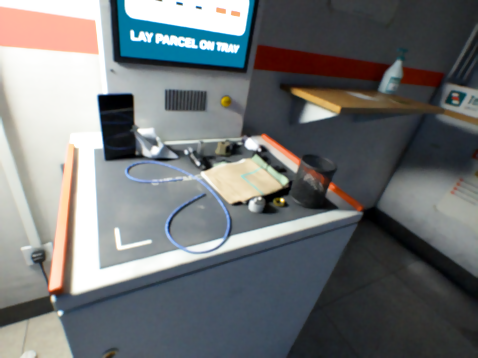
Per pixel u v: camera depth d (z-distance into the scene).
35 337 0.943
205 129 0.797
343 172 1.467
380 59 1.121
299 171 0.550
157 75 0.650
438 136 1.492
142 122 0.696
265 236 0.465
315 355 1.034
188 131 0.774
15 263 0.847
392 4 0.989
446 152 1.466
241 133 0.915
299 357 1.019
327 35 0.932
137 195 0.510
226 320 0.553
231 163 0.670
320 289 0.720
